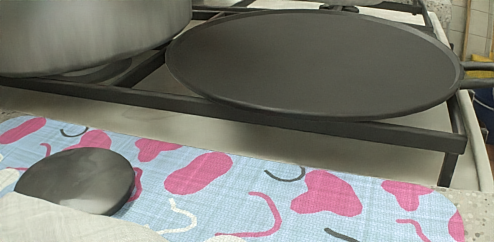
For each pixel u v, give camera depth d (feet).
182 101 0.881
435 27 1.791
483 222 0.559
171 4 1.167
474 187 0.765
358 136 0.777
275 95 0.837
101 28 1.012
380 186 0.661
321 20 1.349
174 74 0.925
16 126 0.880
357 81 0.893
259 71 0.953
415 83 0.881
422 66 0.975
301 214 0.611
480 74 6.482
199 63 1.011
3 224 0.473
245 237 0.572
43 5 0.919
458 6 6.323
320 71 0.946
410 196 0.631
